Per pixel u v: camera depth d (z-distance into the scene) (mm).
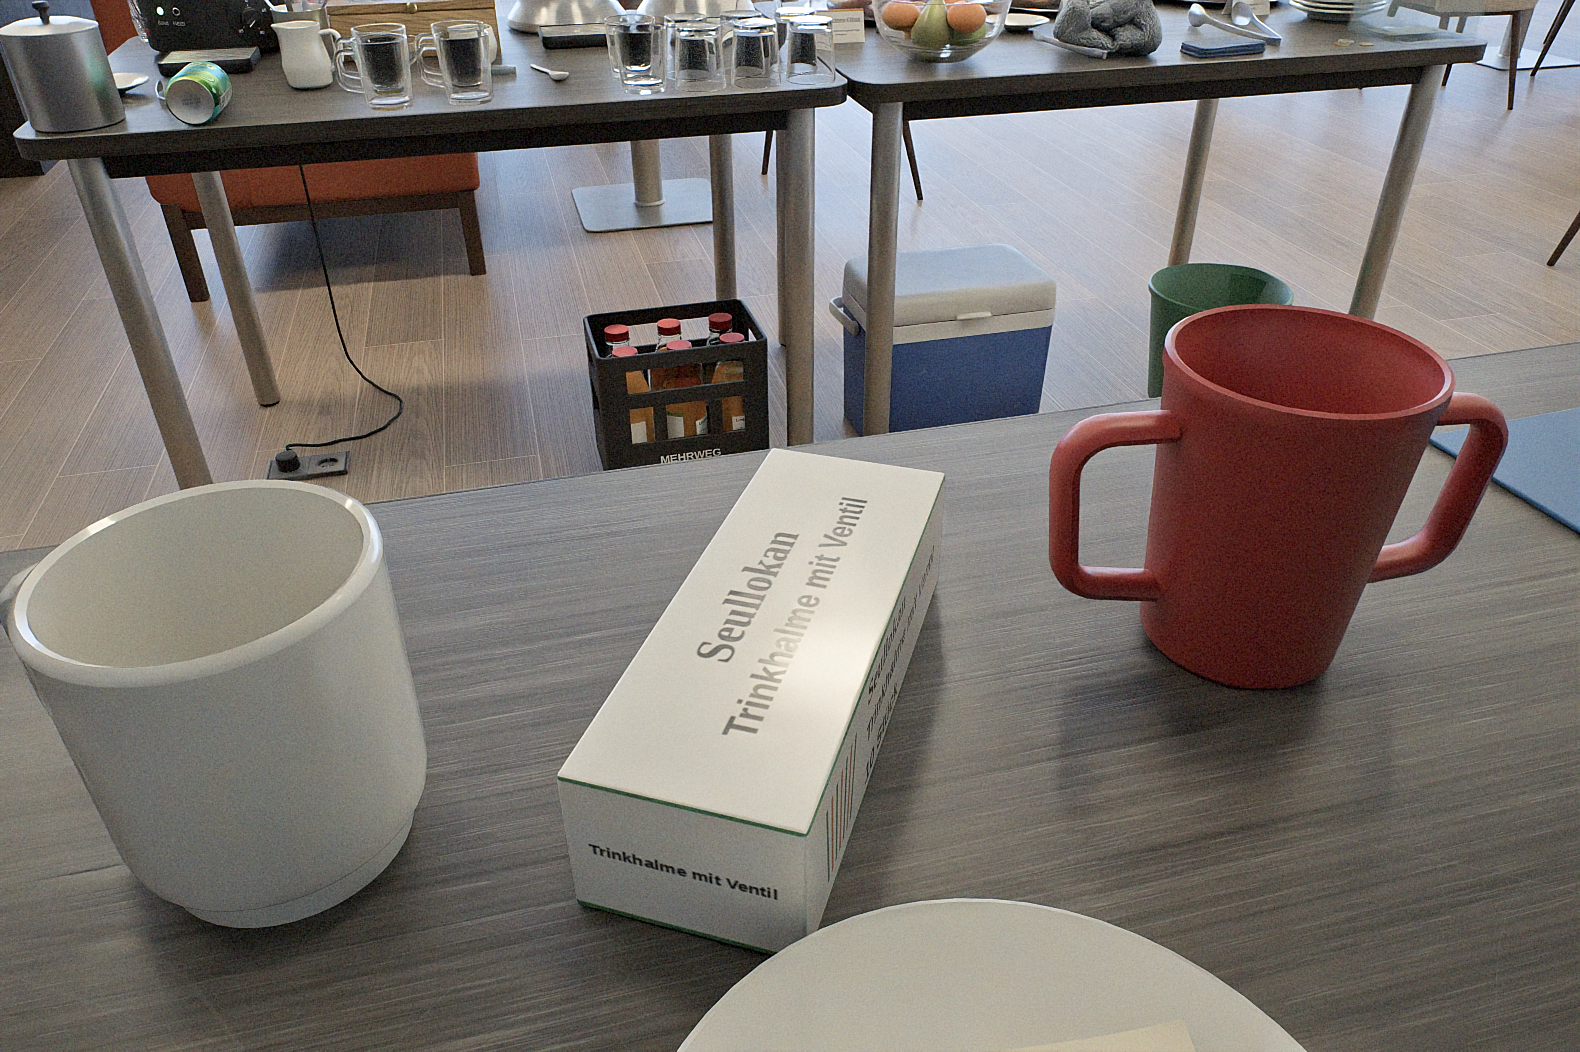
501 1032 255
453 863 295
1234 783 317
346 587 250
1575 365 542
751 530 344
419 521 433
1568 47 5762
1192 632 347
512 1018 258
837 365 2653
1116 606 385
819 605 312
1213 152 4164
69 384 2594
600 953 272
